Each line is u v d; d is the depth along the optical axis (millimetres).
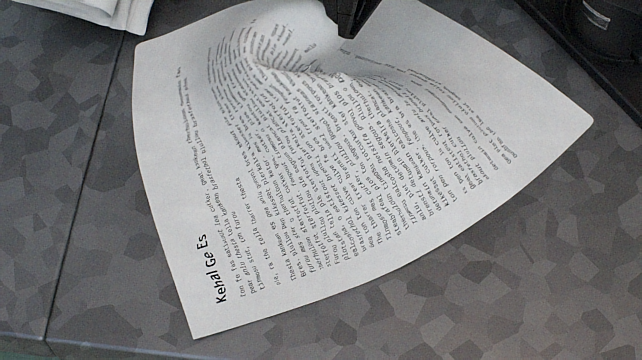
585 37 689
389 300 626
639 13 629
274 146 658
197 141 683
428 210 640
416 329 615
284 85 637
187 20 742
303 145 649
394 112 643
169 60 712
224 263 643
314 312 625
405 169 640
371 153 639
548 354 602
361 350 611
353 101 637
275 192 661
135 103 706
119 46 735
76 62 729
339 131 639
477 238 643
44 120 706
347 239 643
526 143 671
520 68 703
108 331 625
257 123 659
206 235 653
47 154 692
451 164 649
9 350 648
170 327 625
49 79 723
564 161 667
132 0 722
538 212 649
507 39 718
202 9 746
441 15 730
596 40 682
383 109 641
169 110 696
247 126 664
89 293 638
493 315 617
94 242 656
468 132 662
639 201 649
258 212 658
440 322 617
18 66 731
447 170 647
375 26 728
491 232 644
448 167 647
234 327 622
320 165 649
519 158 665
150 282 640
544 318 614
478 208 648
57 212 669
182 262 645
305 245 645
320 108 637
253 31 652
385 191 641
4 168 688
